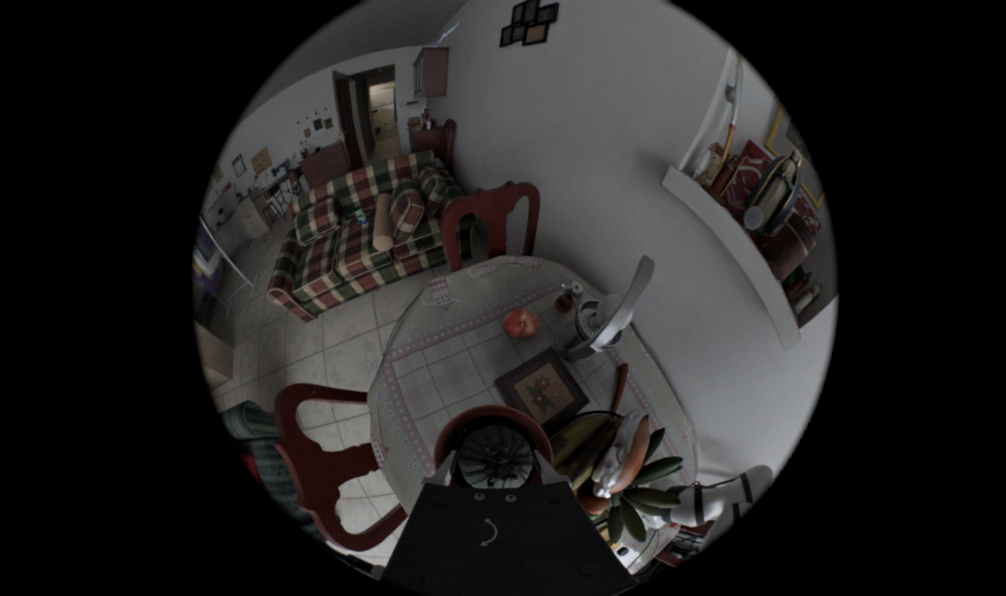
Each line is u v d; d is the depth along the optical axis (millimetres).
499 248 717
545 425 318
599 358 514
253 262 1033
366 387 900
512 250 1308
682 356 443
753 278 181
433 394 396
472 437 138
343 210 1118
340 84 792
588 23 169
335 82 655
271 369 622
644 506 137
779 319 121
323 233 959
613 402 426
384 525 114
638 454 186
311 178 1613
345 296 1072
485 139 1048
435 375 425
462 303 555
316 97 784
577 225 710
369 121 3108
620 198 497
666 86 190
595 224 629
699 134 212
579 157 557
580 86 383
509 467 112
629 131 360
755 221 171
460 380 430
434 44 1009
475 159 1297
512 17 276
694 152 269
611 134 412
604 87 327
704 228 302
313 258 871
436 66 966
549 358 404
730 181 195
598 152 484
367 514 342
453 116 1362
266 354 656
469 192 1677
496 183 1156
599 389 459
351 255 955
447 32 685
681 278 405
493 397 419
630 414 251
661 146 308
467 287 589
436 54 837
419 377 413
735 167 170
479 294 581
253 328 678
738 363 254
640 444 197
